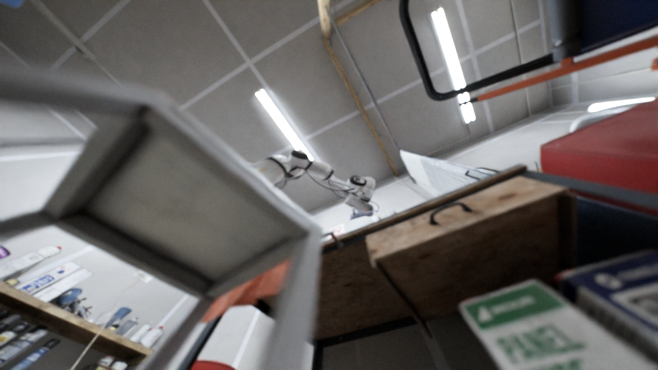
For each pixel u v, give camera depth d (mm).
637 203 272
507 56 1818
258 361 132
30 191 1388
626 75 1401
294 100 1987
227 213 310
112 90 173
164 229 325
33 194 1394
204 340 471
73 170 238
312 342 812
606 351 197
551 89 1926
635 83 1383
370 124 2045
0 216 1212
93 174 246
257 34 1714
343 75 1824
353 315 759
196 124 250
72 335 1202
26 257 1132
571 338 218
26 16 1600
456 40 1755
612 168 399
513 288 295
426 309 548
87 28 1655
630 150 367
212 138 258
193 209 306
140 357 1313
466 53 1805
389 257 420
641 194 281
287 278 212
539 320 247
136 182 282
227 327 1222
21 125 1526
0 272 1028
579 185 351
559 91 1871
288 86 1924
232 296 436
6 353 885
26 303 1003
